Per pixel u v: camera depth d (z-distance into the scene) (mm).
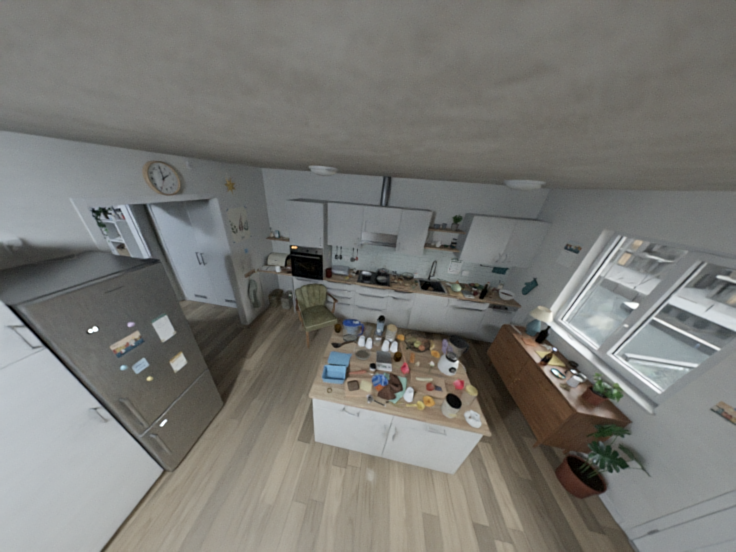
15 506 934
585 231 2204
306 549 1405
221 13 172
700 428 1300
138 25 194
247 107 406
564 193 2528
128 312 1227
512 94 272
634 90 240
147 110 482
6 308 843
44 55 264
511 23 160
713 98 244
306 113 415
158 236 3386
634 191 1815
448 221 3166
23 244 1168
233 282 3063
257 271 3536
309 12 164
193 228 3195
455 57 205
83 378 1085
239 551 1378
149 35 208
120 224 3630
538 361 2134
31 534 994
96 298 1076
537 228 2700
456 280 3591
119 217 3678
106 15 185
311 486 1696
